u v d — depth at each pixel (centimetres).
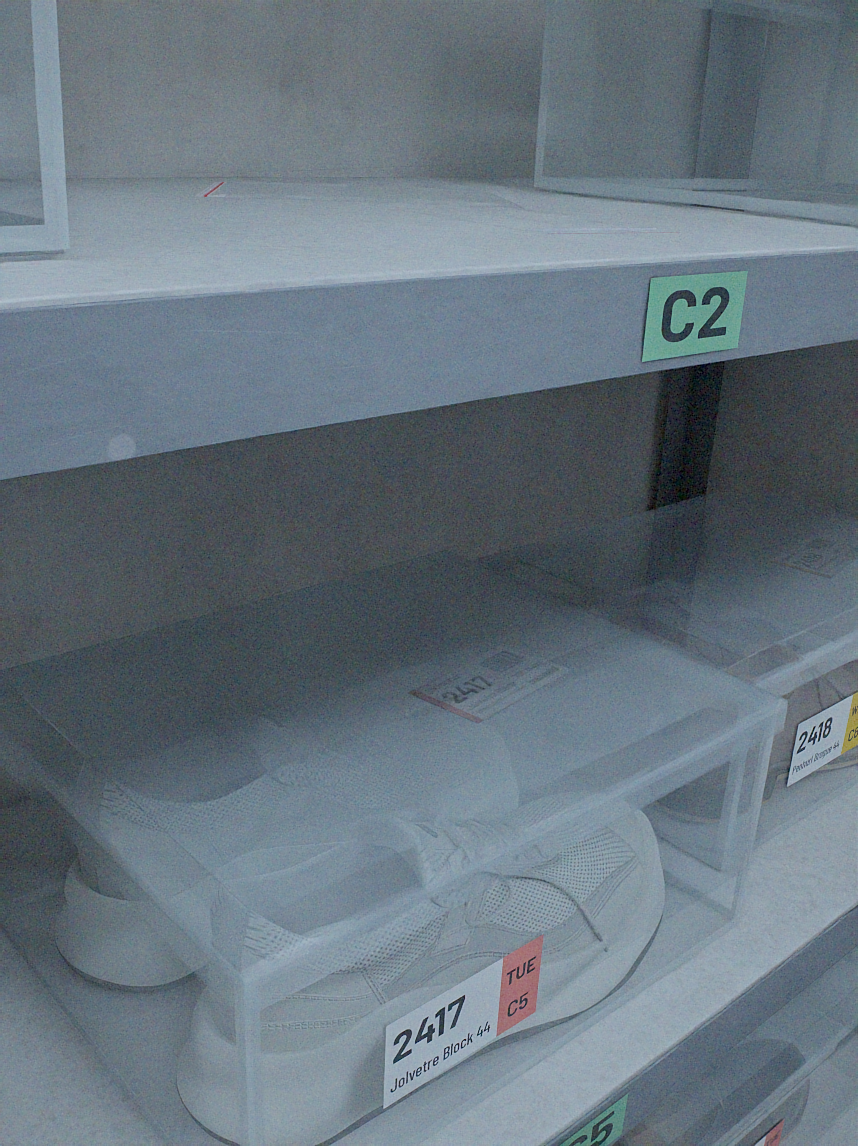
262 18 76.7
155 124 74.1
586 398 111.5
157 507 83.3
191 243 37.8
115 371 27.9
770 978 68.0
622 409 115.8
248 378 30.5
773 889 75.4
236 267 32.4
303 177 79.8
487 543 108.4
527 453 108.3
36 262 31.9
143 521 82.8
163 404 29.0
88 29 69.3
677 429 120.4
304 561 94.1
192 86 75.0
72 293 26.9
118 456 28.6
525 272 36.1
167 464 82.7
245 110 78.1
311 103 81.3
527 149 96.4
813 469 114.0
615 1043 62.0
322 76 81.2
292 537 92.5
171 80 73.9
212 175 78.0
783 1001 70.6
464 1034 54.1
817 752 80.6
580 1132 57.4
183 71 74.2
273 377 31.0
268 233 41.9
